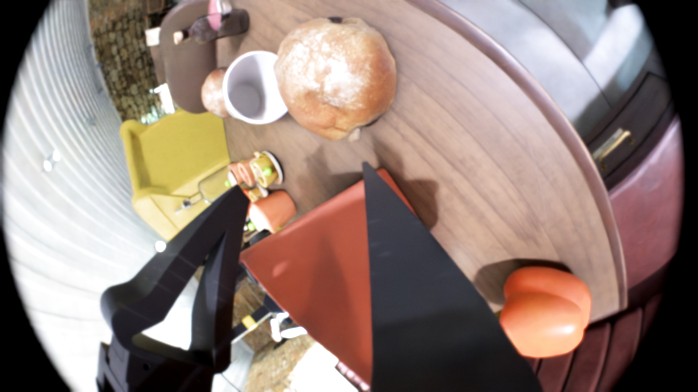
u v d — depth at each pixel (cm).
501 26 47.0
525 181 11.0
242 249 44.7
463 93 11.6
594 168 6.5
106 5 144.2
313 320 10.9
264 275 10.6
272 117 22.3
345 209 15.4
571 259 9.3
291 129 28.0
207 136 129.7
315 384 160.4
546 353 6.3
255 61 20.9
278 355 305.0
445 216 17.6
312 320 10.8
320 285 12.1
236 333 56.6
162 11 268.7
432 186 17.1
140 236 309.5
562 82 40.5
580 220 8.2
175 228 113.7
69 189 106.8
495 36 50.9
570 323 5.6
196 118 135.9
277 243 11.8
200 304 6.3
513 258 13.9
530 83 8.1
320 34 11.3
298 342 310.0
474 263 17.4
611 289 5.5
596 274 7.2
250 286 547.0
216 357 5.2
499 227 13.9
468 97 11.5
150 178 99.7
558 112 7.4
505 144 11.1
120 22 228.0
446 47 10.6
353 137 16.6
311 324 10.7
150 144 111.8
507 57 8.3
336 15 14.3
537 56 43.4
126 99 419.9
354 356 11.0
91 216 147.0
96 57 226.1
